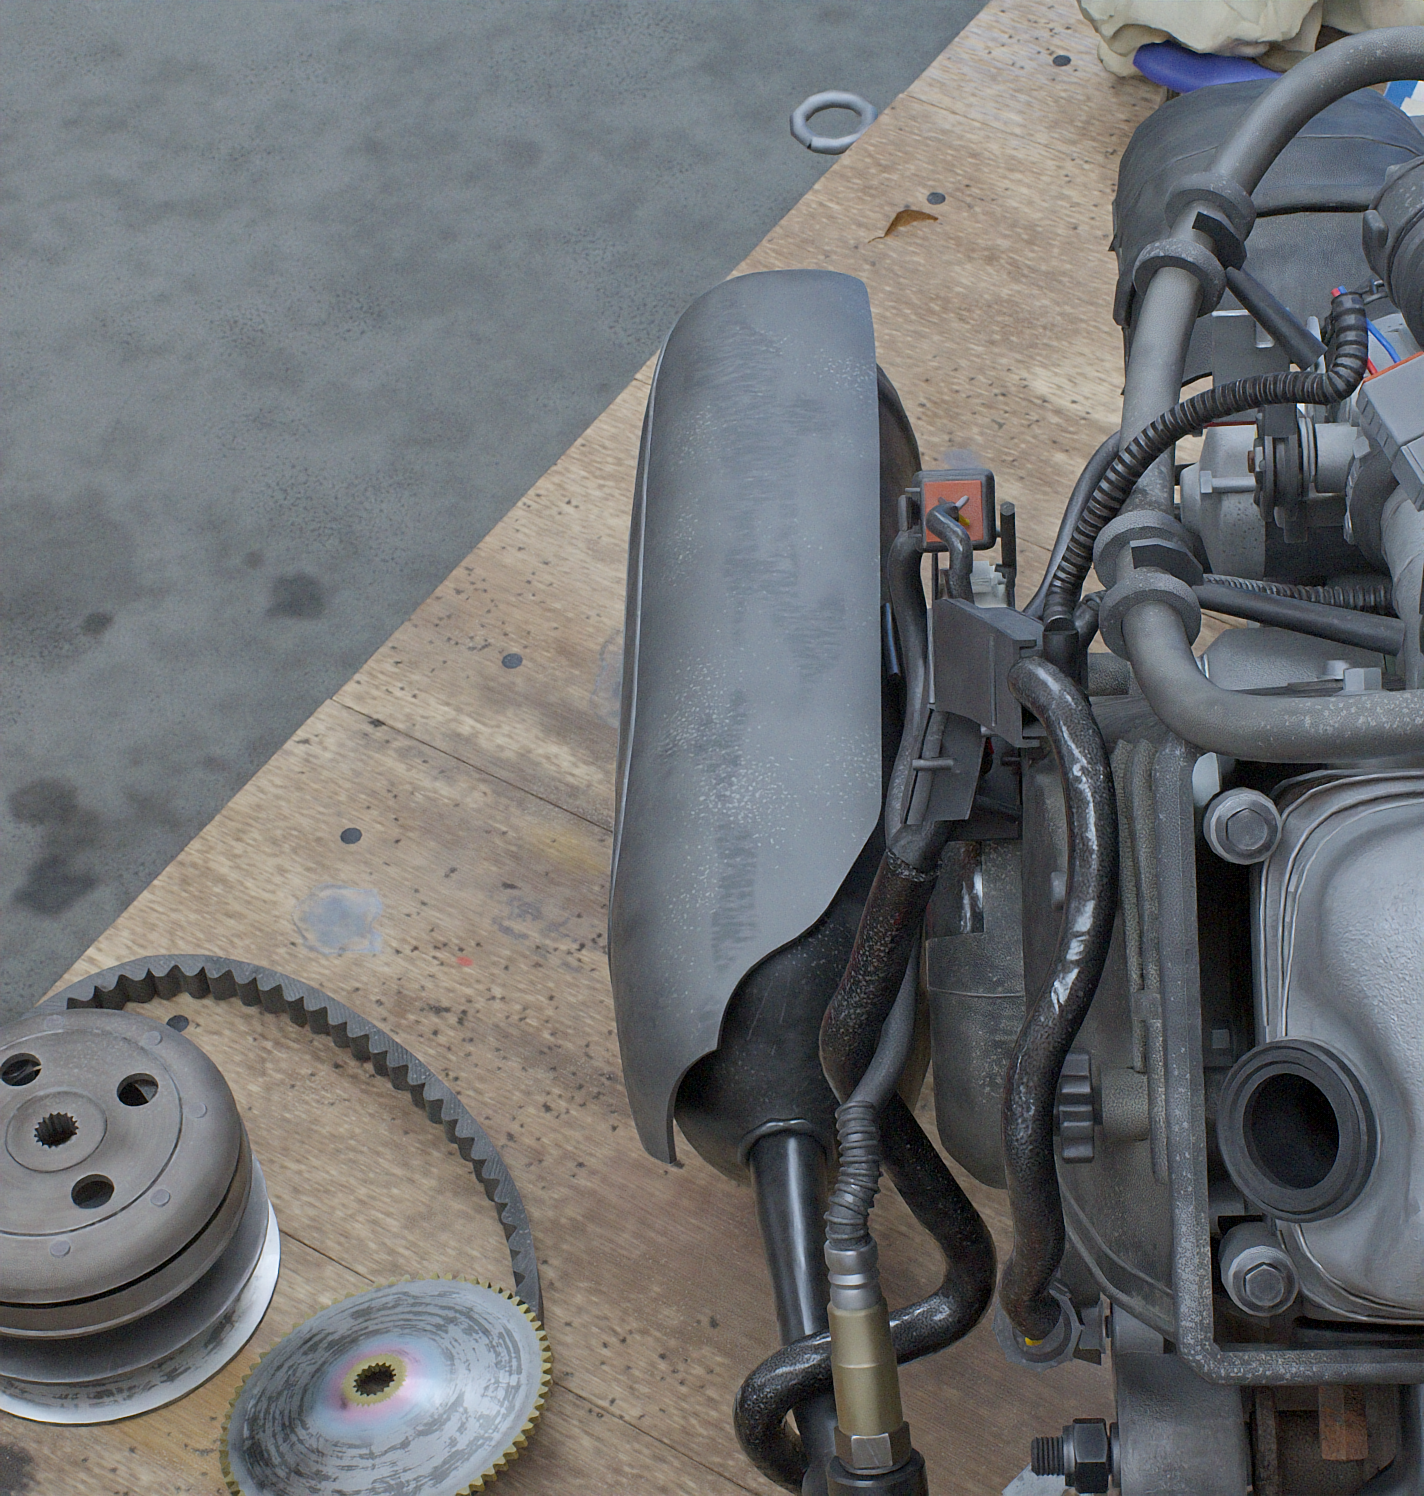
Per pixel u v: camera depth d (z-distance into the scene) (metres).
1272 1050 0.826
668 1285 1.306
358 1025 1.368
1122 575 0.894
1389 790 0.841
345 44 3.114
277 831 1.452
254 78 3.096
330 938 1.415
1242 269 0.980
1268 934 0.846
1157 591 0.878
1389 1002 0.792
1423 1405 0.882
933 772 0.982
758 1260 1.310
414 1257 1.322
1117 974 0.902
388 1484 1.234
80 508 2.797
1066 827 0.925
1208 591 0.894
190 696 2.669
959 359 1.586
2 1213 1.247
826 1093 1.162
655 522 1.277
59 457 2.833
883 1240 1.311
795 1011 1.153
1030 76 1.697
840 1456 1.029
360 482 2.791
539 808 1.448
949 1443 1.258
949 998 1.037
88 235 2.989
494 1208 1.333
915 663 1.086
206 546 2.762
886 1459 1.021
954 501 1.001
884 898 1.003
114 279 2.954
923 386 1.578
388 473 2.795
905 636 1.086
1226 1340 0.992
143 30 3.146
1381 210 0.947
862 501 1.260
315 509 2.777
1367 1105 0.813
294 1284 1.319
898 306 1.610
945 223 1.640
